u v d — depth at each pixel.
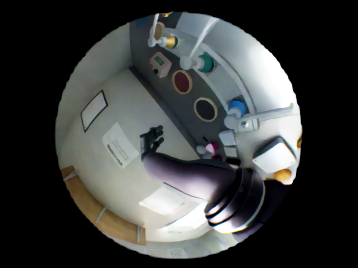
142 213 0.325
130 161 0.373
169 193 0.444
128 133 0.384
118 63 0.230
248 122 0.102
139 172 0.389
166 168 0.050
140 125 0.416
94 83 0.180
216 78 0.100
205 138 0.395
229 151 0.257
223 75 0.083
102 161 0.283
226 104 0.128
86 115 0.215
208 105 0.221
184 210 0.476
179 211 0.456
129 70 0.367
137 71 0.383
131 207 0.303
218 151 0.365
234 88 0.086
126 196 0.314
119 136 0.356
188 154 0.525
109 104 0.323
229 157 0.306
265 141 0.098
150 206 0.369
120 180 0.324
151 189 0.402
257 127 0.086
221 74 0.085
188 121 0.420
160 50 0.137
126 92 0.376
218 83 0.106
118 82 0.339
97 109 0.271
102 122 0.302
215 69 0.085
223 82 0.095
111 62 0.166
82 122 0.190
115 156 0.333
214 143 0.310
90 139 0.245
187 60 0.059
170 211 0.422
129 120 0.389
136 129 0.405
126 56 0.220
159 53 0.144
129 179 0.354
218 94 0.126
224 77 0.085
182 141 0.514
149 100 0.443
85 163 0.188
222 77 0.088
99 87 0.255
